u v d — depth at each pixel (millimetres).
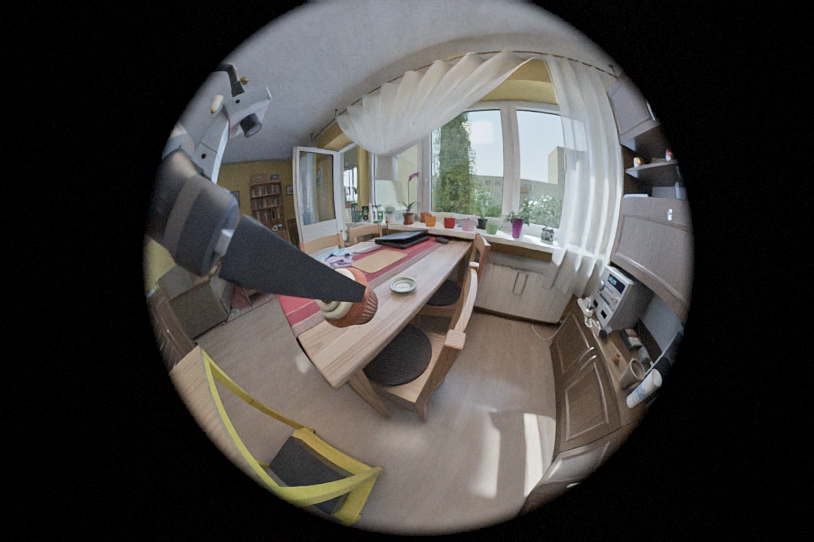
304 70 370
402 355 509
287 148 1702
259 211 1979
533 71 323
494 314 1314
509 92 614
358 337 286
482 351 929
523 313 1067
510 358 817
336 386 174
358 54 413
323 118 1263
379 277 557
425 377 427
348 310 132
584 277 682
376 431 412
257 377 436
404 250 875
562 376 454
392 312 376
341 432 361
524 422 357
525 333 1011
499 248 1150
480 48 343
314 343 246
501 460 196
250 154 1200
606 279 416
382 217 1614
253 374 436
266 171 1852
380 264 668
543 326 1031
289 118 947
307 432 249
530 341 916
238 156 1004
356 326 317
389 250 864
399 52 464
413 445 353
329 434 327
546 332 953
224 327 619
